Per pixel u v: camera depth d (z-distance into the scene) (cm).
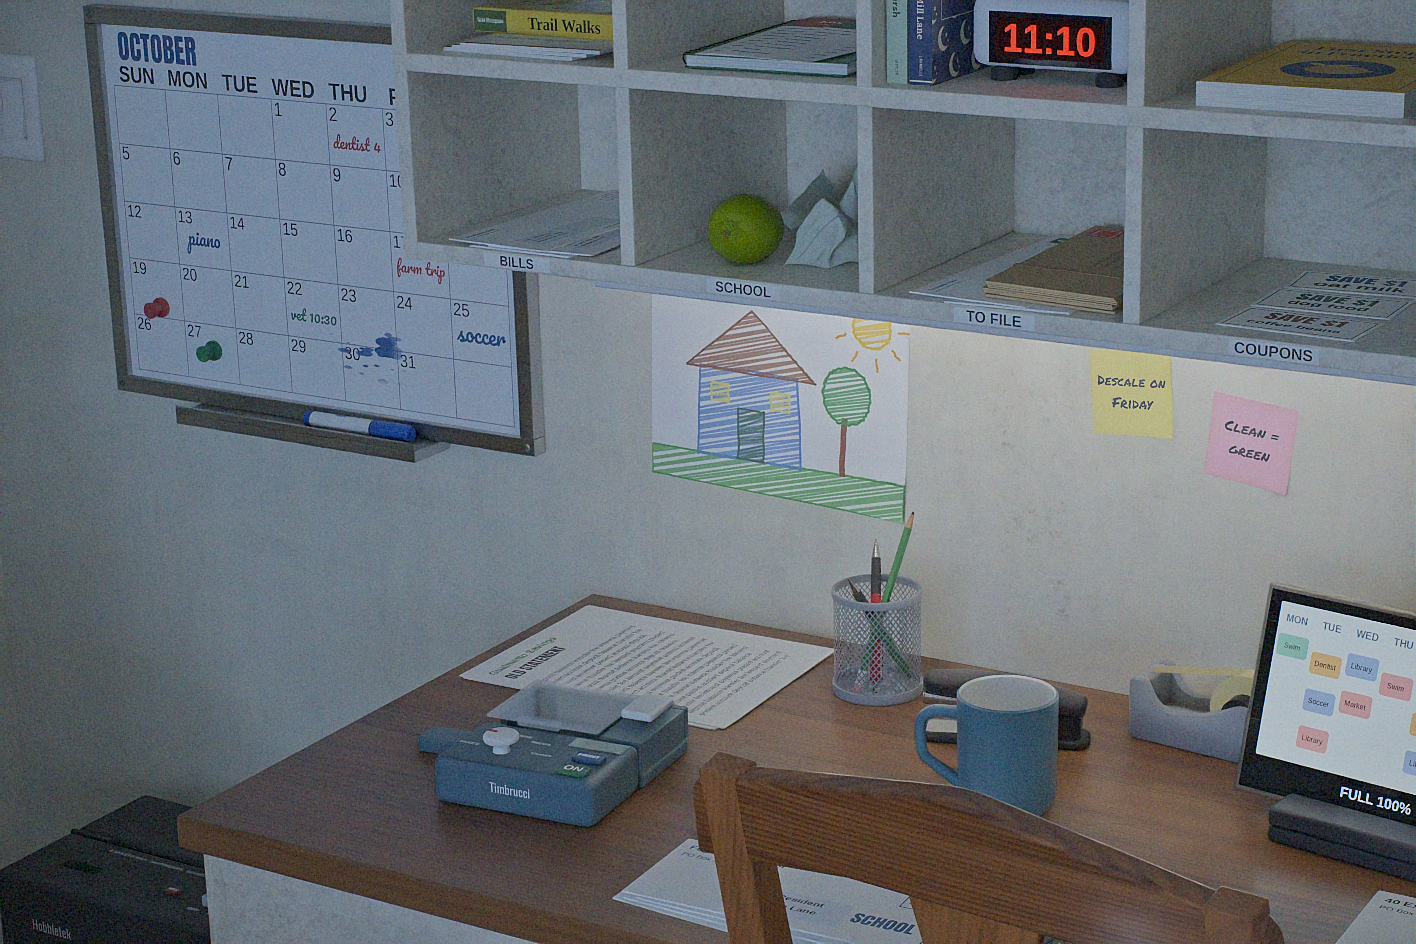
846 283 228.3
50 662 328.5
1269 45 228.1
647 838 225.5
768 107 251.4
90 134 302.7
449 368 283.1
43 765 334.0
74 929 294.1
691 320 267.2
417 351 284.8
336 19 280.6
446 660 295.5
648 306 269.6
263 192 290.1
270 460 301.3
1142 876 167.0
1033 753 224.4
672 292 238.2
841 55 227.4
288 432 290.7
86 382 313.1
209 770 319.1
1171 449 244.0
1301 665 224.2
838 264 233.8
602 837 226.0
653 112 235.4
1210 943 165.3
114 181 300.7
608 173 266.5
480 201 255.0
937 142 230.4
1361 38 224.2
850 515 263.6
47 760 333.4
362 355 288.7
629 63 231.3
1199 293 221.8
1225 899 164.7
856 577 255.4
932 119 229.1
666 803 232.0
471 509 288.1
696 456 271.1
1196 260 220.9
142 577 316.6
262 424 292.3
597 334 273.7
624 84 231.7
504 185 257.8
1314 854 219.5
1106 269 224.1
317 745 246.0
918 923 180.8
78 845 304.1
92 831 307.8
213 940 237.8
